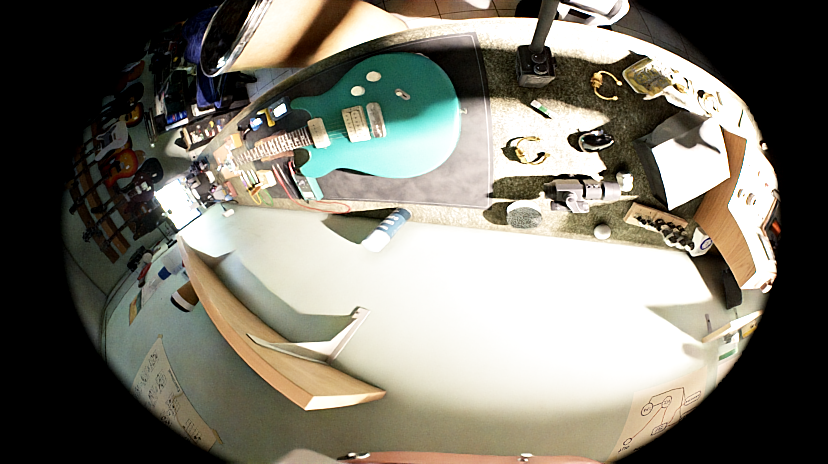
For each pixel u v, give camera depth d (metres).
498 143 0.342
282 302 0.364
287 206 0.815
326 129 0.369
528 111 0.271
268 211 0.870
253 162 0.670
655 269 0.267
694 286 0.163
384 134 0.341
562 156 0.306
